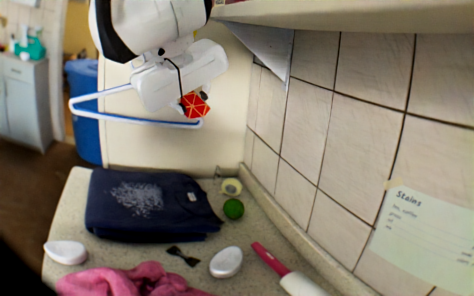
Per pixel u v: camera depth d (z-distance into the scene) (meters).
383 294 0.172
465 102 0.219
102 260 0.193
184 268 0.259
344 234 0.303
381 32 0.348
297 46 0.562
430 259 0.157
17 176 0.752
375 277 0.206
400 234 0.218
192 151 0.649
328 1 0.158
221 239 0.379
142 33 0.284
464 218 0.156
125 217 0.318
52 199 0.796
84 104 1.504
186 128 0.607
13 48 1.340
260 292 0.228
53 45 1.662
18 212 0.457
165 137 0.619
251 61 0.760
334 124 0.409
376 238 0.247
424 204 0.213
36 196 0.716
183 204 0.437
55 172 1.089
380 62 0.351
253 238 0.399
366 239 0.262
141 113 0.597
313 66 0.498
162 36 0.309
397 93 0.311
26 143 1.153
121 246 0.258
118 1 0.224
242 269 0.290
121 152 0.550
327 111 0.433
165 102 0.428
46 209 0.670
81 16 3.280
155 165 0.591
